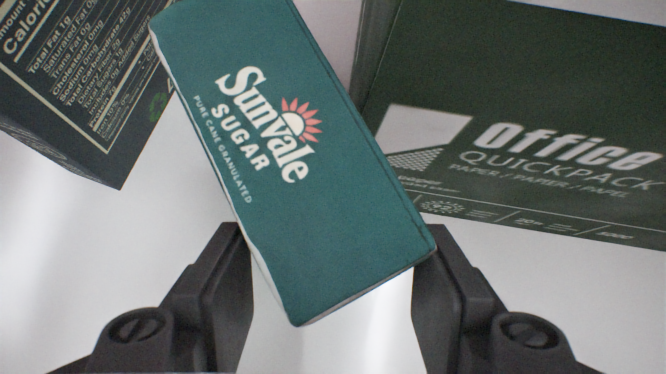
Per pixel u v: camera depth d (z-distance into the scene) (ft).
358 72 0.687
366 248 0.311
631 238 0.872
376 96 0.472
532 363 0.213
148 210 0.881
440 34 0.358
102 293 0.830
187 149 0.925
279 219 0.311
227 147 0.324
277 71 0.344
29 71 0.550
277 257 0.305
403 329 0.853
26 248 0.843
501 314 0.253
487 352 0.247
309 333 0.838
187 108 0.333
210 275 0.283
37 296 0.820
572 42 0.345
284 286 0.300
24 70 0.542
